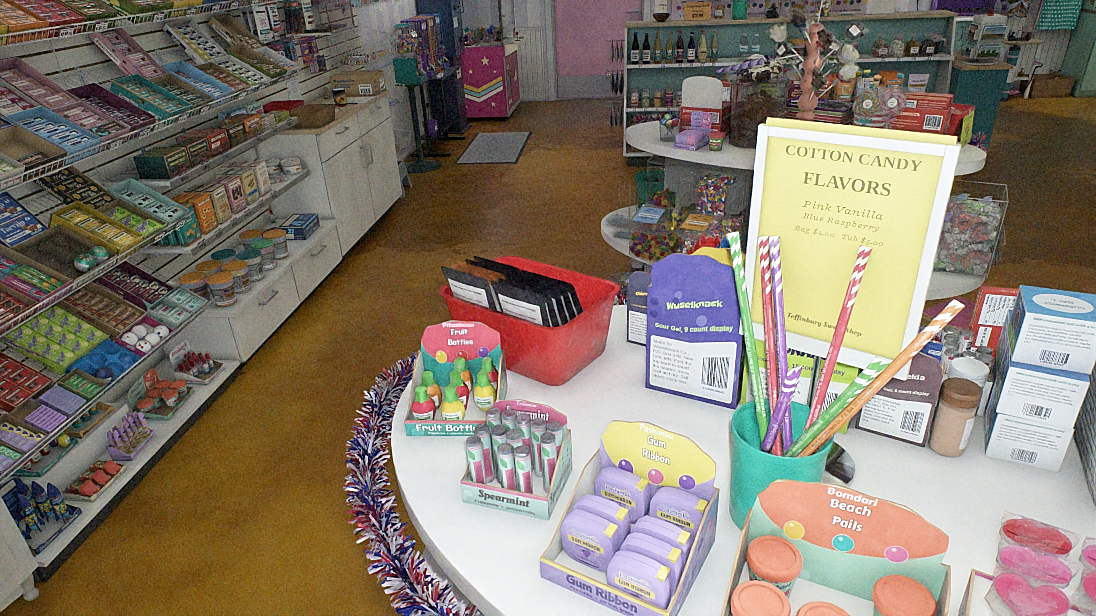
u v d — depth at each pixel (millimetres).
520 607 836
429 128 6666
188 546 2375
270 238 3615
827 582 834
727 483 1009
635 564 790
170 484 2661
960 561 867
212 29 3650
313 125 4006
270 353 3508
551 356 1200
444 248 4635
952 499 961
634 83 6098
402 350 3477
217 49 3463
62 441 2545
